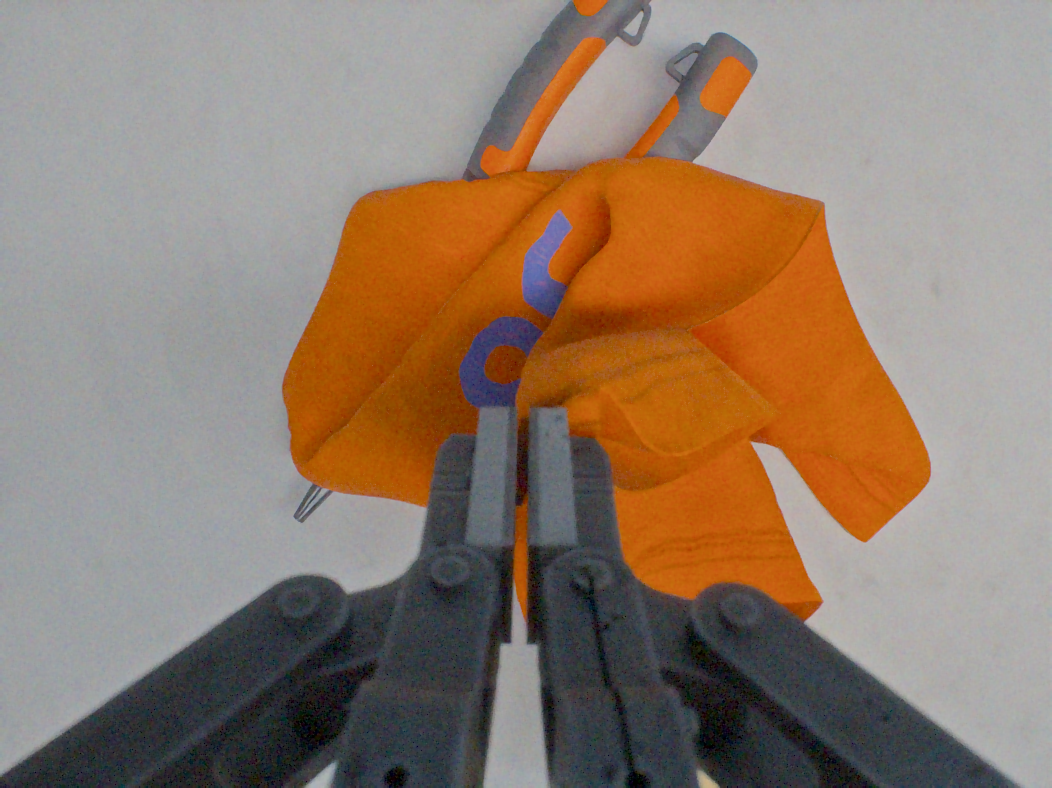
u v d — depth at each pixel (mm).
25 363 286
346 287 261
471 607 86
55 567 297
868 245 250
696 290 218
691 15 245
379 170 263
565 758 68
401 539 280
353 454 245
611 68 251
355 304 260
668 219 212
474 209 229
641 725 67
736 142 250
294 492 281
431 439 239
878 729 71
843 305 250
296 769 86
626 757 64
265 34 260
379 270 251
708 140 230
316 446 260
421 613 85
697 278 219
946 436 255
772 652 80
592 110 253
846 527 258
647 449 136
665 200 210
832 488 259
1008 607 260
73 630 300
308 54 260
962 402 253
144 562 292
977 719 267
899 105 242
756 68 224
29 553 298
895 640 266
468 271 240
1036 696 264
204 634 81
